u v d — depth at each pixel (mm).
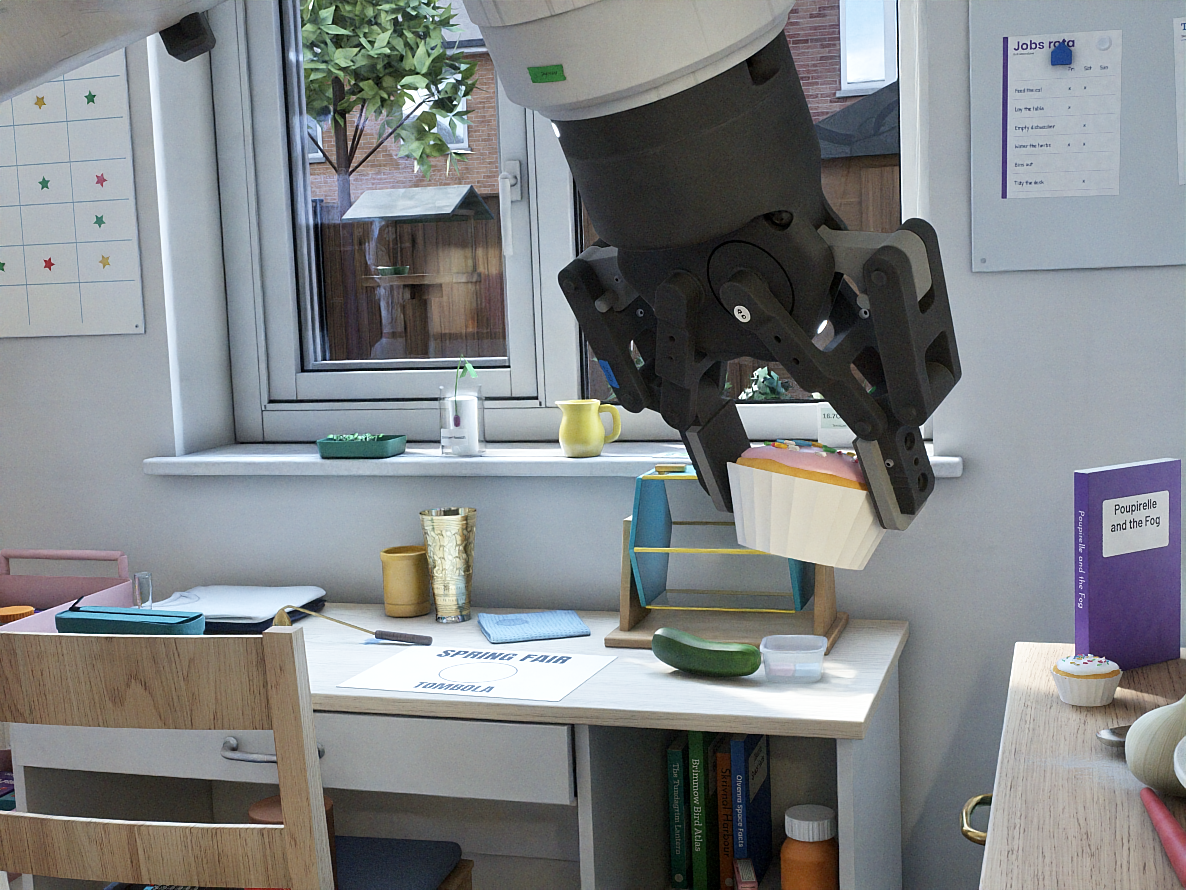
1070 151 1998
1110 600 1448
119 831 1598
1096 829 1070
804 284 463
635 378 538
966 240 2059
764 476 510
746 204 445
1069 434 2049
